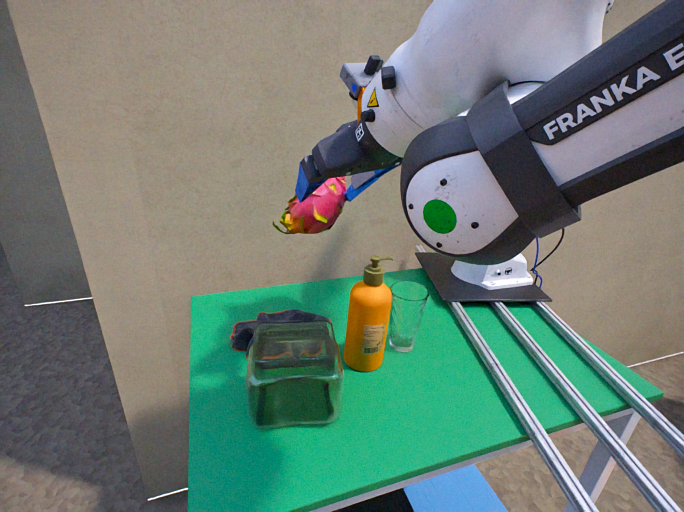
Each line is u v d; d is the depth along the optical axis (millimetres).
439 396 699
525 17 229
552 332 904
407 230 1279
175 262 1058
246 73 920
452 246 242
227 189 1021
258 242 1115
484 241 228
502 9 232
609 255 1711
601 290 1806
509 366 785
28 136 2103
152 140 913
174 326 1139
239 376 719
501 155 194
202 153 962
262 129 986
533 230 207
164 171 950
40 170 2185
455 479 1281
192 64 876
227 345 799
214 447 582
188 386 1248
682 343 2321
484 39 246
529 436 626
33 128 2095
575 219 203
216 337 821
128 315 1077
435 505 1199
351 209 1173
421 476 597
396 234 1270
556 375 738
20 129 2079
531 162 189
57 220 2320
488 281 1042
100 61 819
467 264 1051
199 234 1047
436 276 1077
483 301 975
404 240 1292
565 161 183
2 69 1955
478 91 279
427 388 716
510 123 189
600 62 160
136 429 1251
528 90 254
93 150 882
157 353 1159
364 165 409
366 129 379
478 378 748
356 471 558
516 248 229
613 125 166
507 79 268
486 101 206
